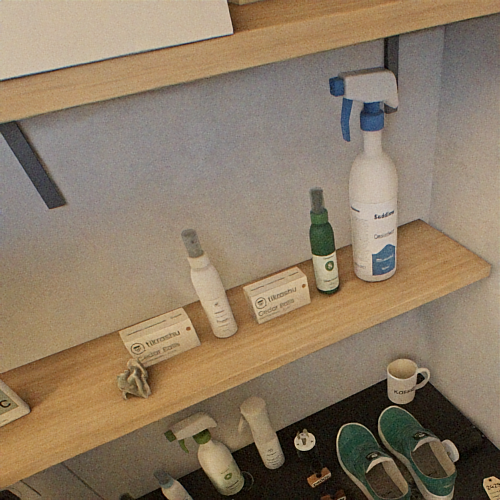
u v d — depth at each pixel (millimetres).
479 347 918
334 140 664
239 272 733
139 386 581
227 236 680
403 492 903
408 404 1107
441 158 761
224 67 339
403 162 751
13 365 647
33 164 496
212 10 312
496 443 1034
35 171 501
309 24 348
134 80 317
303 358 955
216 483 925
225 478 913
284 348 640
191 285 705
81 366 642
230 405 938
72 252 585
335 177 706
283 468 1009
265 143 617
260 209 678
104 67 305
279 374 951
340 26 360
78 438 557
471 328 912
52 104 304
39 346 647
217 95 549
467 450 959
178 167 581
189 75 332
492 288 801
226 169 613
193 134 565
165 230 627
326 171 691
